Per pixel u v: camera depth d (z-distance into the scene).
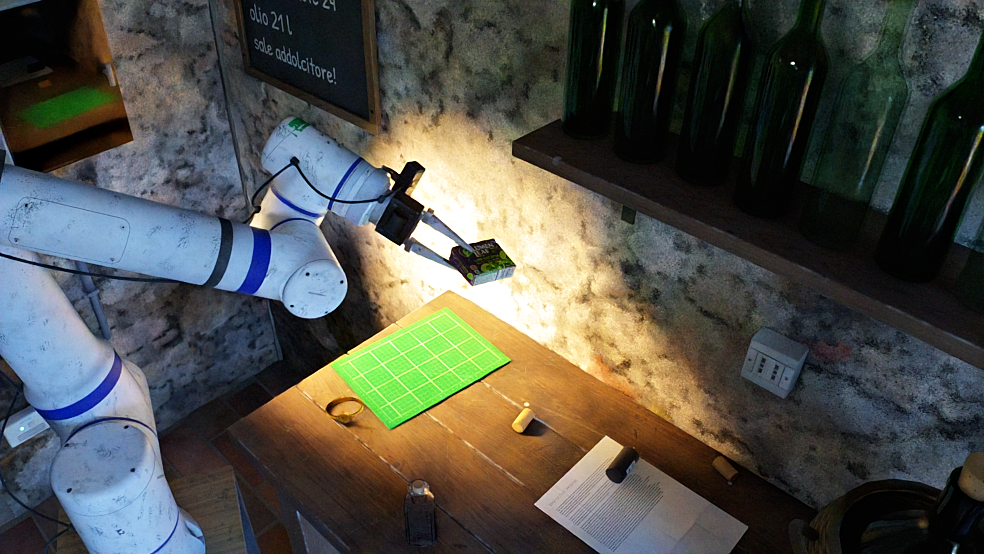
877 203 0.951
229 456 2.353
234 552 1.267
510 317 1.622
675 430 1.377
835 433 1.156
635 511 1.228
